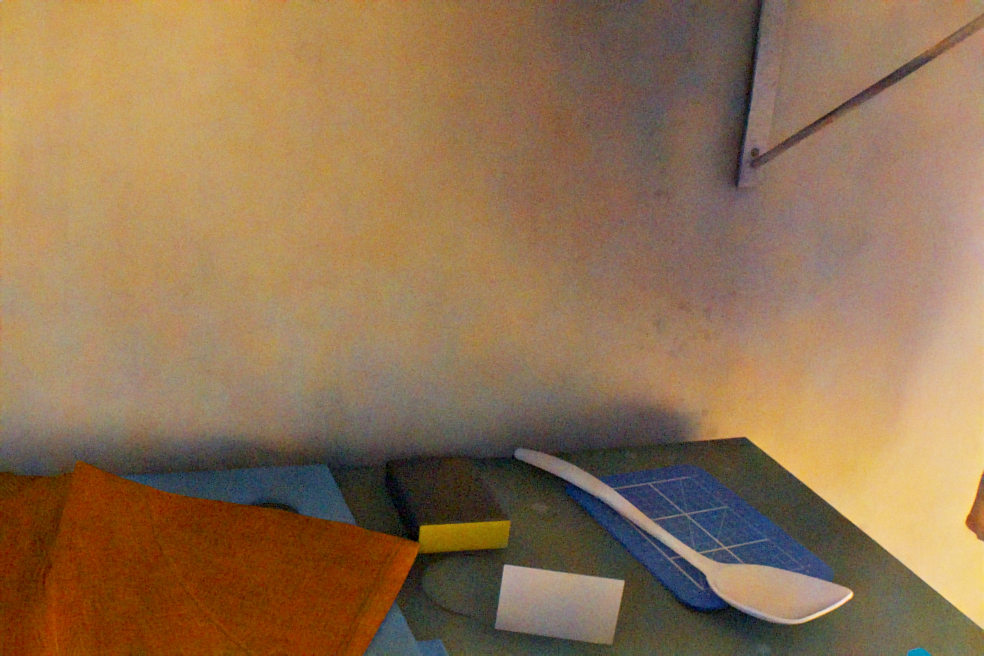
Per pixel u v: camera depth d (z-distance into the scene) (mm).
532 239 868
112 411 846
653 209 881
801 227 917
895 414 1012
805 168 898
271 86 787
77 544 712
